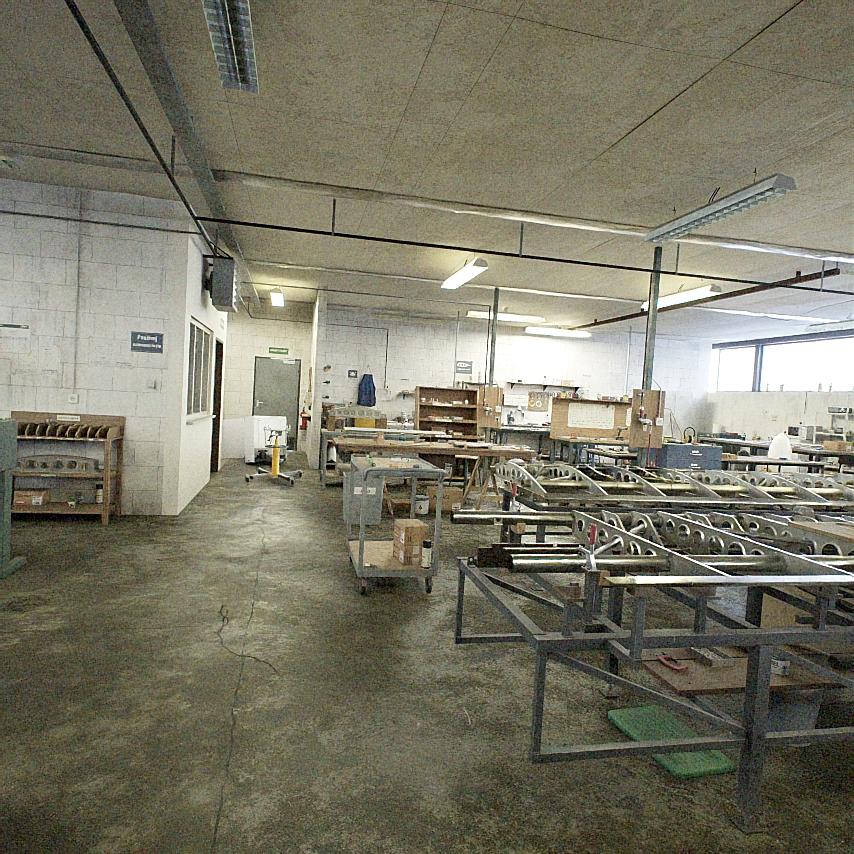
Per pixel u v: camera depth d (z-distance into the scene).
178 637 3.233
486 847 1.846
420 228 6.508
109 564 4.434
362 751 2.301
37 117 4.316
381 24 2.976
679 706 1.926
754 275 7.822
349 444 6.722
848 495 4.953
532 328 13.257
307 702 2.637
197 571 4.389
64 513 5.547
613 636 1.860
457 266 8.310
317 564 4.743
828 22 2.788
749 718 1.987
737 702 2.878
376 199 5.633
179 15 3.018
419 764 2.241
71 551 4.709
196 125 4.278
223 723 2.436
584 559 2.023
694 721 2.675
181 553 4.828
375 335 13.686
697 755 2.359
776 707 2.533
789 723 2.513
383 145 4.435
